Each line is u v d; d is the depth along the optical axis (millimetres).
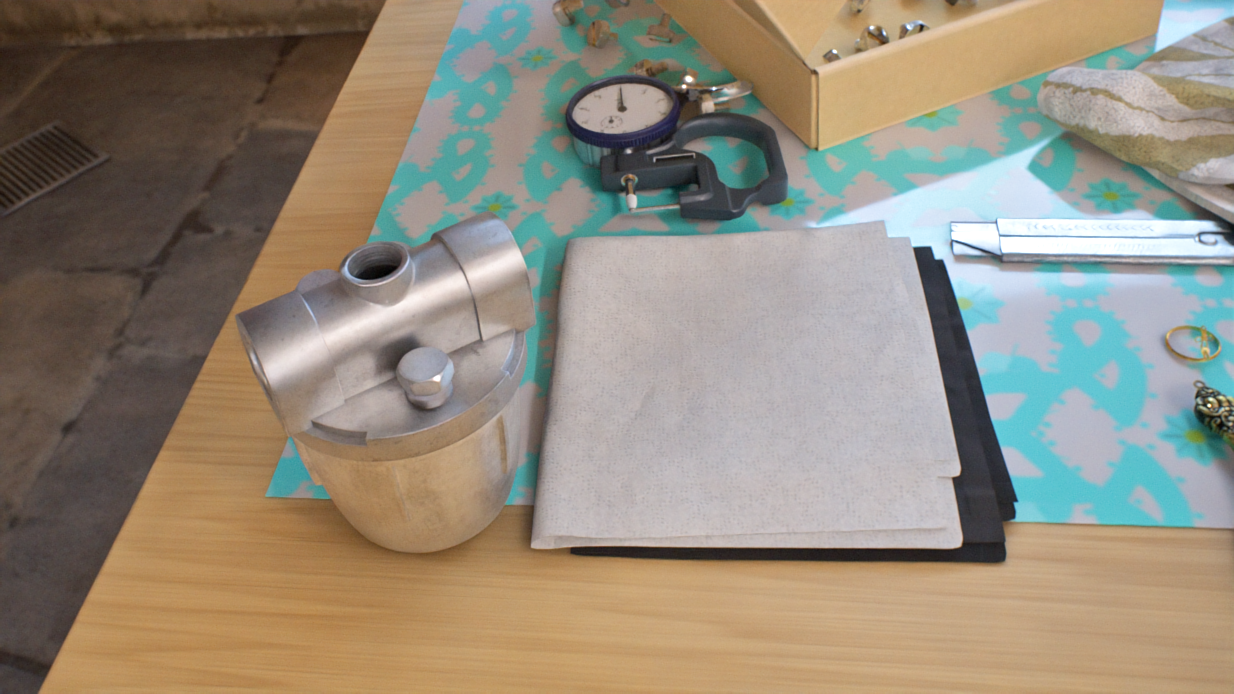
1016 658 369
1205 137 529
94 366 1652
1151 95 531
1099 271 493
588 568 416
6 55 2436
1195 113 544
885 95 577
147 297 1754
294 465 472
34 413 1594
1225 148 518
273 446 483
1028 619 379
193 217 1903
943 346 467
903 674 370
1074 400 443
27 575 1381
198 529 455
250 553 442
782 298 494
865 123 582
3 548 1419
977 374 456
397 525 407
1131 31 612
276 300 381
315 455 399
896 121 589
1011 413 442
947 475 417
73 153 2088
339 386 379
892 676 370
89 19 2405
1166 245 492
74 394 1613
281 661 405
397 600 417
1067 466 421
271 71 2234
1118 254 492
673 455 438
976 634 377
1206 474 410
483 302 391
